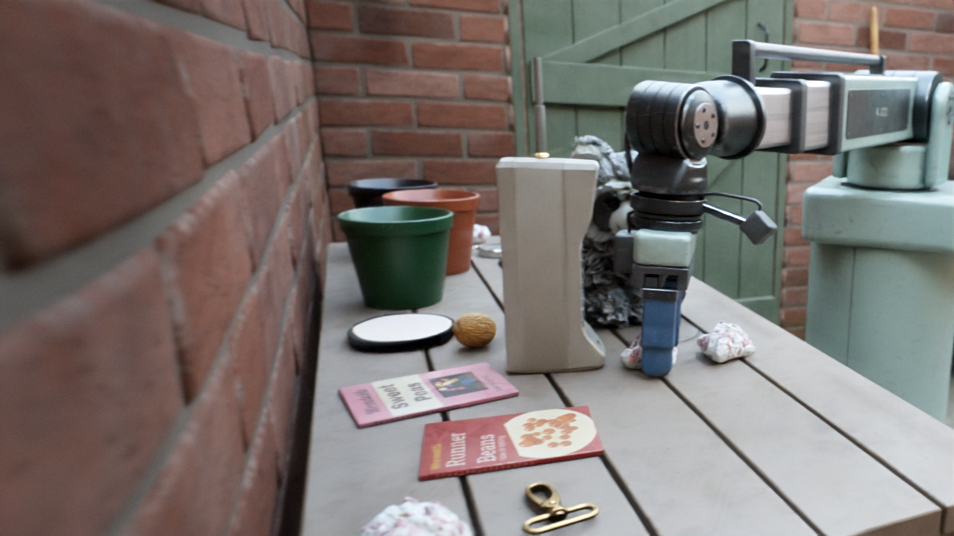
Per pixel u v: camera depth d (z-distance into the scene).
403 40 1.922
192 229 0.323
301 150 1.062
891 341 1.246
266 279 0.549
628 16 2.174
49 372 0.188
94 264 0.228
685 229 0.676
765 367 0.739
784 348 0.798
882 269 1.216
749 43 0.763
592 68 2.138
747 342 0.763
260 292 0.511
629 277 0.851
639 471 0.528
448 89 1.994
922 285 1.231
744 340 0.758
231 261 0.404
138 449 0.236
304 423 0.732
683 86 0.652
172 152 0.310
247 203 0.484
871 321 1.241
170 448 0.278
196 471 0.296
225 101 0.458
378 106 1.928
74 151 0.216
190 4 0.412
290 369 0.655
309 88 1.555
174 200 0.318
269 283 0.564
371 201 1.083
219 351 0.370
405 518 0.407
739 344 0.749
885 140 1.075
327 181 1.916
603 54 2.165
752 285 2.589
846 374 0.731
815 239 1.214
